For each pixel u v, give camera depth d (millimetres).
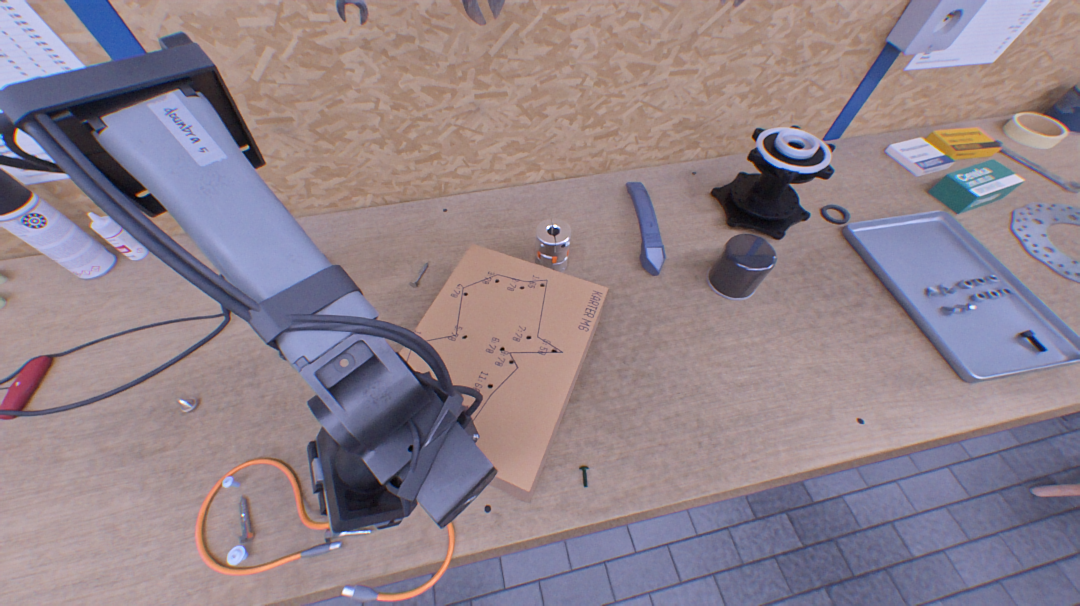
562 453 517
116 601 433
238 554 441
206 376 576
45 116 198
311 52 547
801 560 1199
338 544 454
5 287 663
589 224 739
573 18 581
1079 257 695
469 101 648
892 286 645
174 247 213
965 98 870
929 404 552
